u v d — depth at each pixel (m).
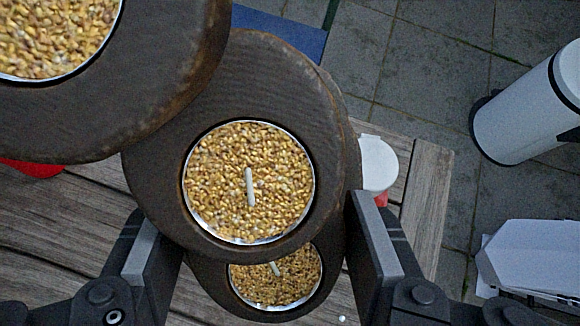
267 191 0.085
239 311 0.118
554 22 1.614
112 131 0.052
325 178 0.081
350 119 0.484
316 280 0.120
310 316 0.394
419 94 1.394
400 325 0.070
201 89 0.069
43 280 0.377
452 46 1.498
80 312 0.069
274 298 0.121
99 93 0.050
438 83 1.422
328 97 0.077
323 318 0.395
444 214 0.452
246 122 0.080
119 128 0.052
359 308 0.098
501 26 1.574
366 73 1.401
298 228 0.086
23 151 0.052
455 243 1.202
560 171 1.345
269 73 0.074
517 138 1.159
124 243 0.093
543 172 1.335
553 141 1.091
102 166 0.427
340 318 0.395
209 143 0.081
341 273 0.414
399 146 0.478
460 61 1.475
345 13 1.494
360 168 0.131
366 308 0.091
